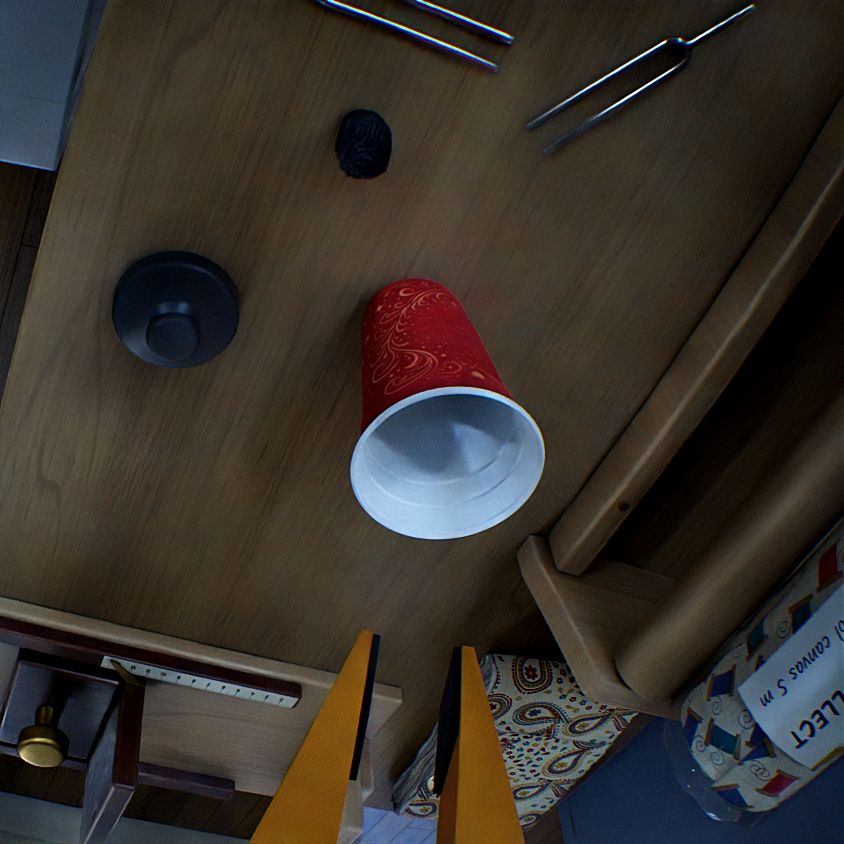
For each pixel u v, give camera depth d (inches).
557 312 17.34
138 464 20.90
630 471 18.64
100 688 24.83
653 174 14.98
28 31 17.29
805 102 13.36
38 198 49.12
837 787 20.75
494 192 15.70
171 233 16.87
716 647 17.48
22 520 22.32
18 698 25.40
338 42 14.02
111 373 19.21
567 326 17.54
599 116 14.20
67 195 16.41
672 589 17.94
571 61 13.71
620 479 18.93
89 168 16.00
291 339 18.36
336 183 15.91
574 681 24.14
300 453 20.40
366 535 22.00
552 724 25.14
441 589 23.14
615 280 16.67
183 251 17.04
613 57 13.53
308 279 17.37
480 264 16.79
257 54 14.29
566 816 32.90
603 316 17.28
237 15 13.82
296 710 26.11
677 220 15.56
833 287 15.96
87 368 19.16
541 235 16.20
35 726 24.74
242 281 17.50
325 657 25.27
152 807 93.85
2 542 22.89
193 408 19.73
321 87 14.63
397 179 15.73
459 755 7.90
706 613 17.00
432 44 13.70
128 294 17.25
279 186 16.04
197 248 17.06
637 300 16.92
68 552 23.00
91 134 15.53
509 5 13.17
